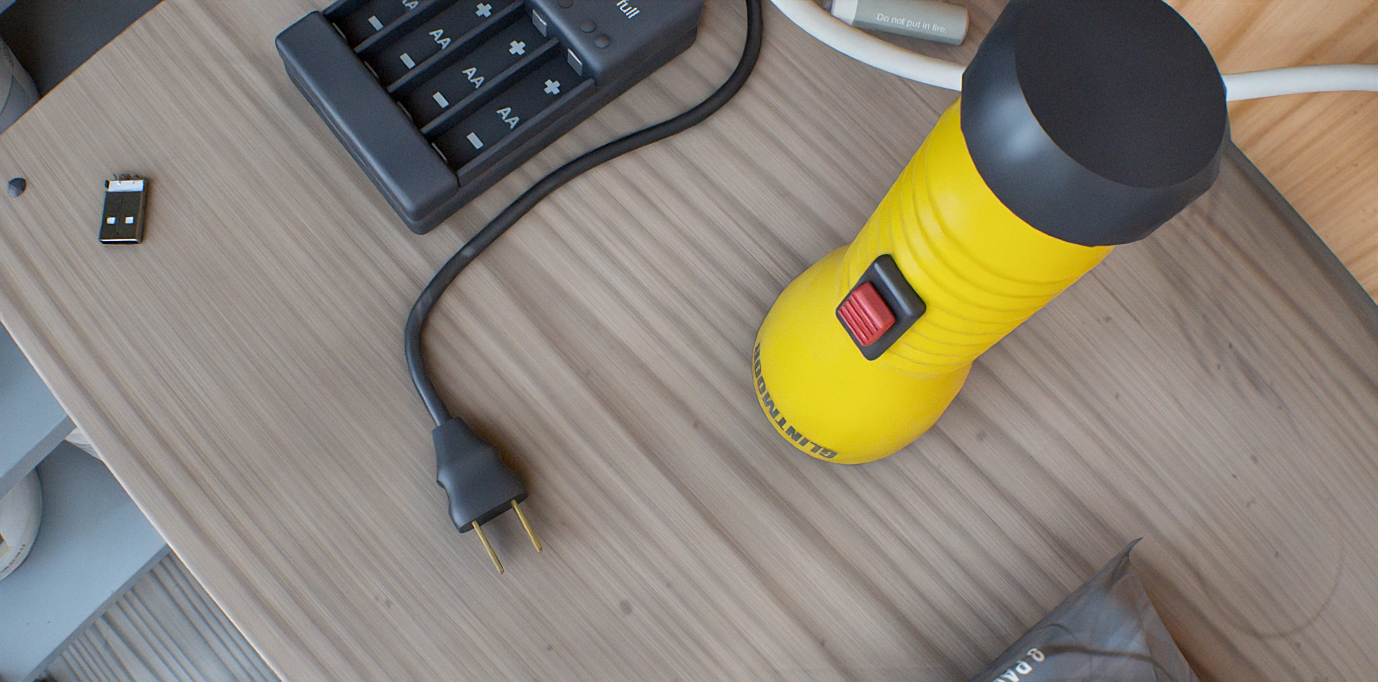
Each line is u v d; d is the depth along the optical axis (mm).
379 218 378
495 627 351
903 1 401
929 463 376
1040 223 200
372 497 356
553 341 374
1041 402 385
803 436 357
